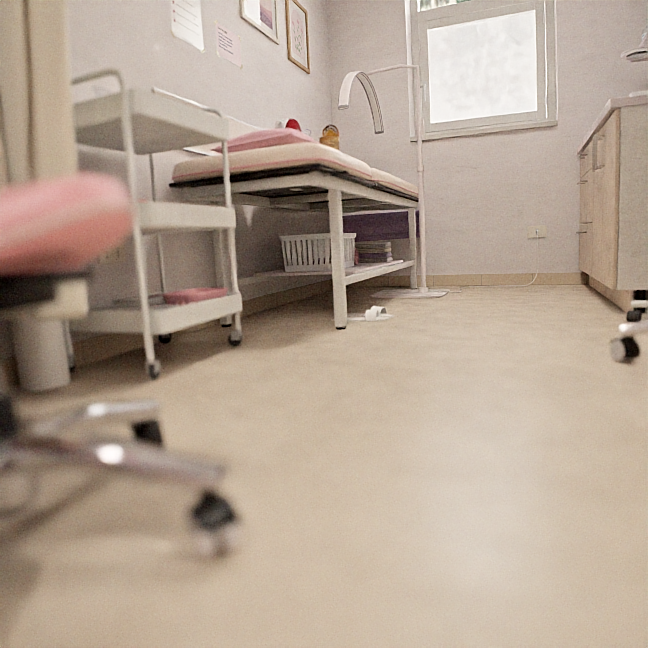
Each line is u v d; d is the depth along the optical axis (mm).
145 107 1171
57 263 584
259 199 2318
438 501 614
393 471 703
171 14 1846
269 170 1630
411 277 3141
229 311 1536
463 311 2170
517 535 531
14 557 529
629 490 605
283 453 785
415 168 3303
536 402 953
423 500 619
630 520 540
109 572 501
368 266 2374
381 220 3303
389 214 3294
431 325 1865
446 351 1427
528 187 3051
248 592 465
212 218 1443
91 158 1518
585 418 854
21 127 910
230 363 1420
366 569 491
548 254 3073
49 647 399
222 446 824
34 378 1208
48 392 1202
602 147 2078
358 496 638
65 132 944
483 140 3106
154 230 1409
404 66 2725
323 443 816
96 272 1549
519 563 484
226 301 1520
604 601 421
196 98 2013
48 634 414
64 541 560
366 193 2132
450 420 887
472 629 403
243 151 1664
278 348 1594
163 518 605
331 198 1797
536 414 890
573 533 526
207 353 1573
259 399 1071
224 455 787
